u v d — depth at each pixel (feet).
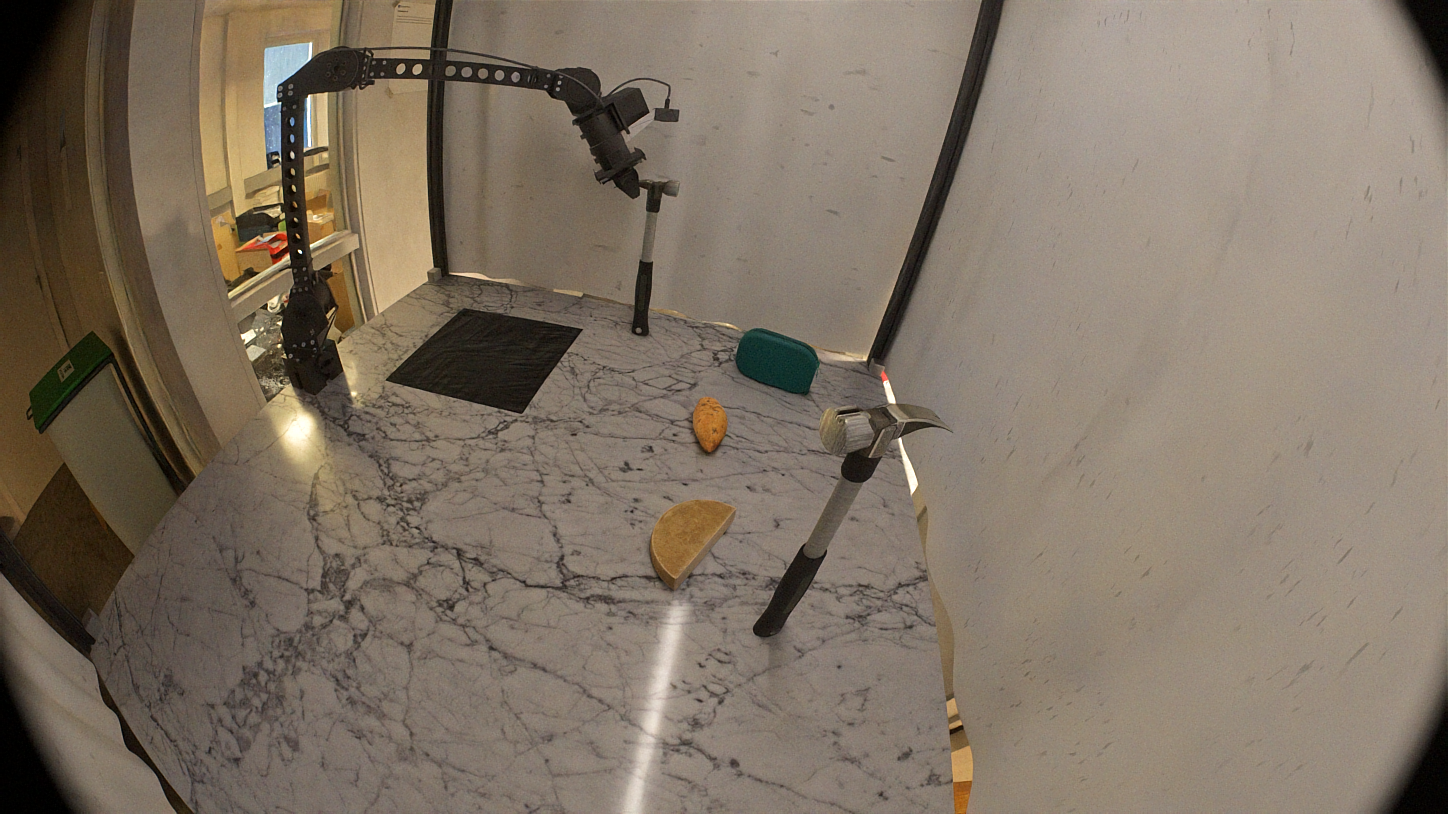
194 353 1.613
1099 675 0.800
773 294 3.180
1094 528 1.027
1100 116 1.093
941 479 2.116
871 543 1.960
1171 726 0.489
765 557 1.811
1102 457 1.061
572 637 1.368
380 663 1.056
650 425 2.332
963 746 2.031
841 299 3.133
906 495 2.255
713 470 2.162
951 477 2.021
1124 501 0.931
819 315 3.247
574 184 2.881
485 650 1.237
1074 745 0.759
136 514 1.730
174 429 2.262
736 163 2.669
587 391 2.452
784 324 3.340
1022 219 1.658
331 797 0.613
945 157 2.350
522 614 1.386
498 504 1.735
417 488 1.675
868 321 3.239
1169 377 0.838
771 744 1.186
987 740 1.123
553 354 2.665
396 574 1.339
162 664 0.508
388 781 0.756
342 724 0.828
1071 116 1.263
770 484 2.157
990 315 1.880
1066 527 1.160
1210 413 0.672
